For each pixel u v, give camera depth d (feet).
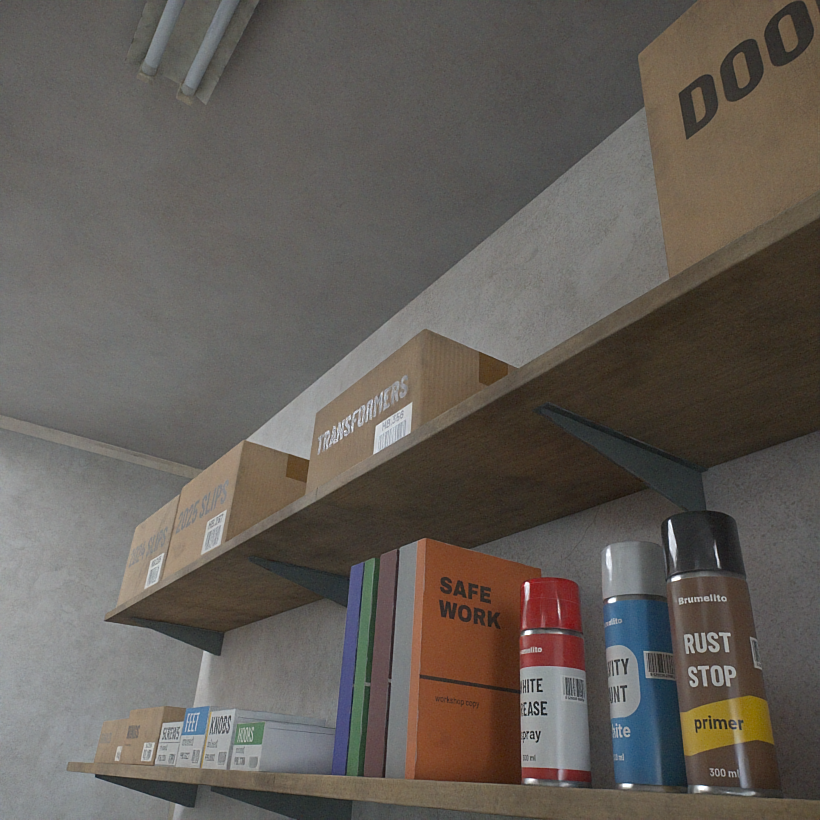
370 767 2.410
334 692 4.277
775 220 1.536
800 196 1.561
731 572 1.678
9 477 10.255
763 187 1.653
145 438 10.820
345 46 4.865
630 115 5.218
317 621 4.743
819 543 2.160
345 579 4.216
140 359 8.743
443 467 2.695
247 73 5.097
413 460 2.654
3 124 5.637
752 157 1.709
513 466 2.648
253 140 5.631
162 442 10.914
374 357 5.282
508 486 2.823
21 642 9.606
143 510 11.151
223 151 5.748
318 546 3.698
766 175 1.657
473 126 5.387
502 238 4.271
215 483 4.655
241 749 3.228
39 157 5.922
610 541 2.848
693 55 2.002
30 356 8.838
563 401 2.191
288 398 9.411
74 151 5.842
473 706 2.415
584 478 2.708
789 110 1.659
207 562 4.115
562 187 3.905
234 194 6.166
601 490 2.803
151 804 9.770
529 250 3.986
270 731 3.098
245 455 4.434
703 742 1.534
